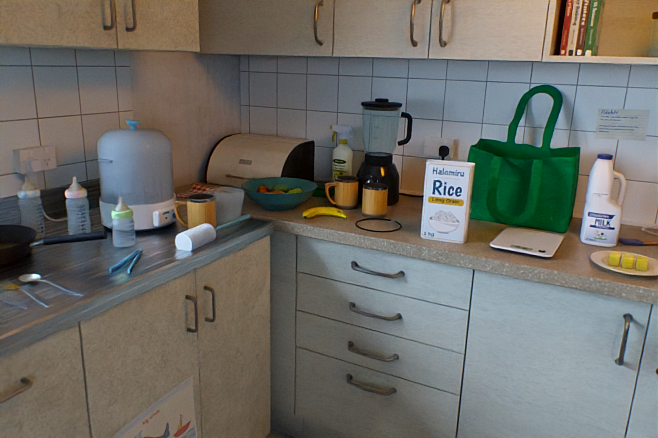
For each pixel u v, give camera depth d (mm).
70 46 1350
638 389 1423
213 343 1601
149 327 1358
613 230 1595
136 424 1366
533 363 1540
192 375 1527
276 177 2076
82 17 1366
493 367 1600
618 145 1824
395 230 1708
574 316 1457
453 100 2047
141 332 1336
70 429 1191
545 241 1593
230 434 1755
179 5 1645
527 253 1504
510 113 1962
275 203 1856
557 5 1569
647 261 1404
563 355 1495
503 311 1547
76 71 1733
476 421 1666
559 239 1615
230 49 2091
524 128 1951
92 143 1826
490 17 1629
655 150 1777
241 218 1718
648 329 1379
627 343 1410
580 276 1389
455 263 1540
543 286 1478
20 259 1389
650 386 1407
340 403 1898
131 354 1318
